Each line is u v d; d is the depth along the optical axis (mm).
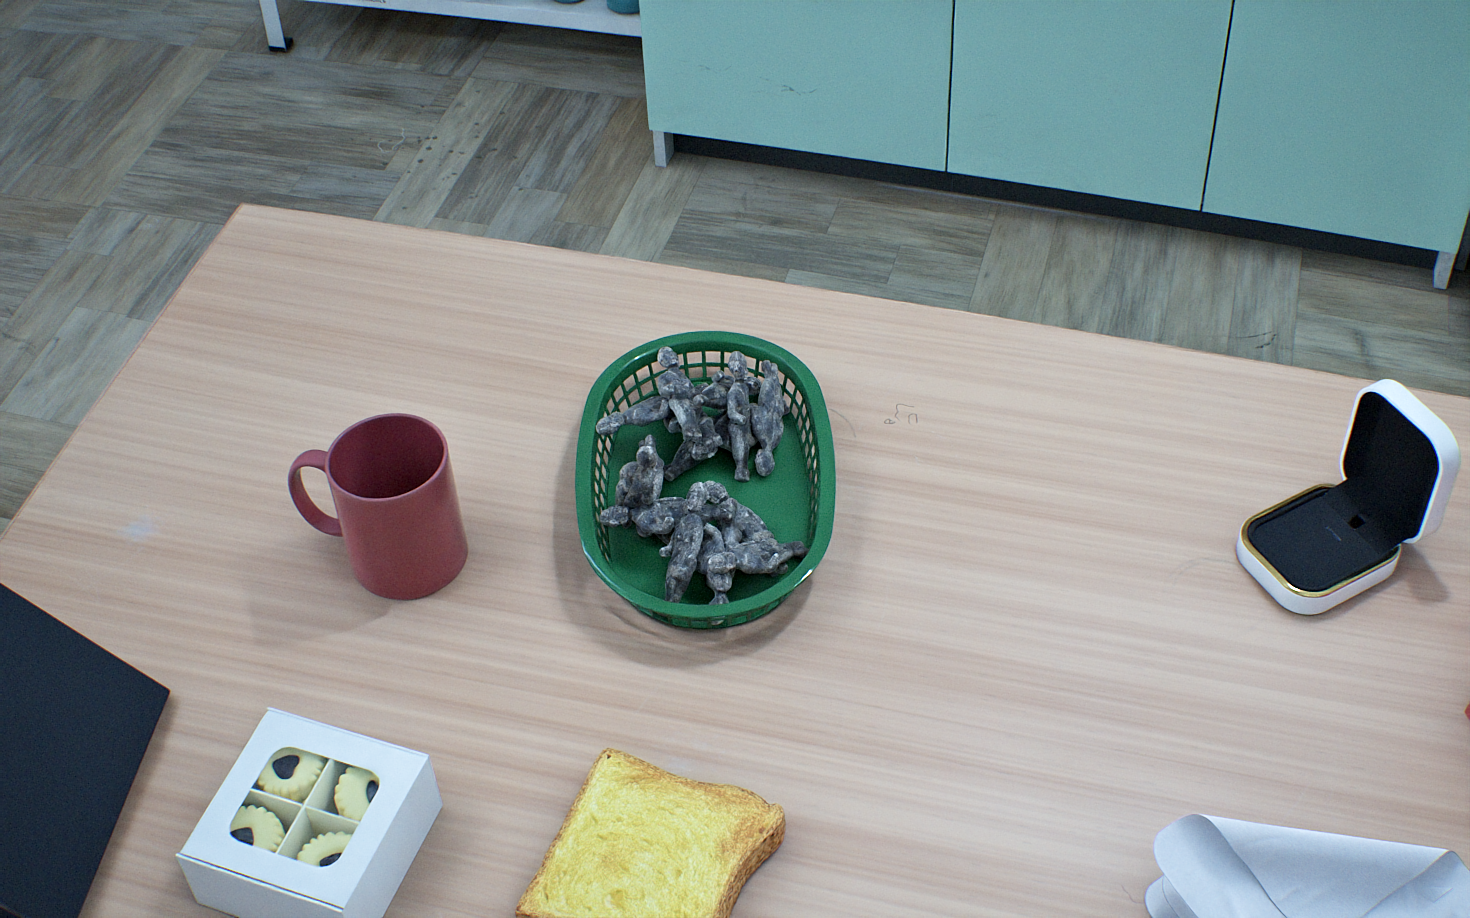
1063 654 1198
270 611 1246
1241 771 1129
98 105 3075
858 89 2651
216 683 1205
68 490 1333
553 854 1079
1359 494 1257
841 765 1145
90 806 1109
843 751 1152
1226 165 2564
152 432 1373
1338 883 1015
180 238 2804
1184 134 2548
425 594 1249
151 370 1421
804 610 1232
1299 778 1123
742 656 1207
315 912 1033
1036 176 2671
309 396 1393
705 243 2742
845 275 2681
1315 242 2682
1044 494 1297
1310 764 1130
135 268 2758
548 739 1166
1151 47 2466
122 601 1257
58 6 3317
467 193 2850
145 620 1244
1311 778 1122
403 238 1522
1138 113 2546
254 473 1339
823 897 1080
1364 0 2321
